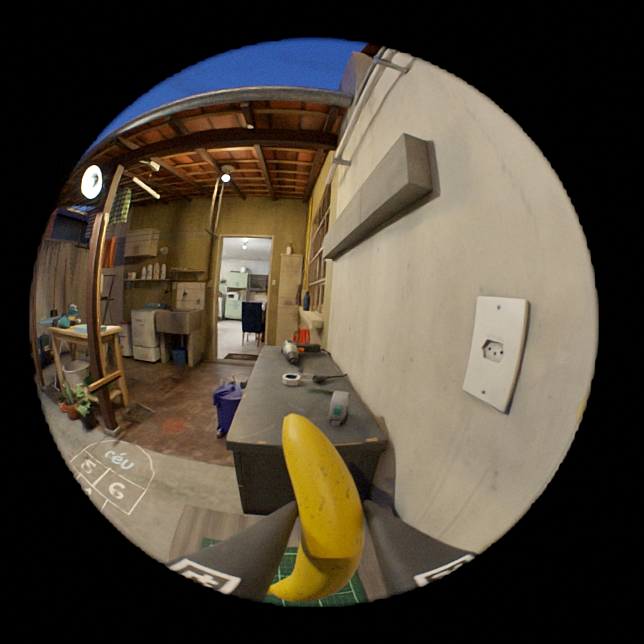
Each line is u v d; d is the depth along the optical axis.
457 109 0.176
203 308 3.431
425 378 0.330
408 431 0.355
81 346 2.584
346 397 0.459
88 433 1.008
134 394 1.919
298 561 0.066
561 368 0.102
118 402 1.656
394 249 0.464
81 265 2.678
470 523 0.143
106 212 0.990
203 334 3.489
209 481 1.092
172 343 3.314
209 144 1.040
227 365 3.422
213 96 0.628
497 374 0.180
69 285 2.382
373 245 0.591
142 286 3.229
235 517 0.280
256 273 8.866
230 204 3.263
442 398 0.280
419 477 0.288
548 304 0.124
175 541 0.177
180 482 1.004
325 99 0.726
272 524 0.067
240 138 1.044
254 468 0.385
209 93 0.608
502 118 0.095
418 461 0.304
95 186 0.777
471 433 0.208
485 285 0.213
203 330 3.481
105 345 2.322
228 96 0.652
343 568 0.056
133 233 2.823
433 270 0.323
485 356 0.206
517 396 0.153
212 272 3.382
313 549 0.065
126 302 3.212
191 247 3.276
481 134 0.157
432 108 0.235
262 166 1.788
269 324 3.605
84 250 2.679
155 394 2.055
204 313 3.449
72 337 1.173
